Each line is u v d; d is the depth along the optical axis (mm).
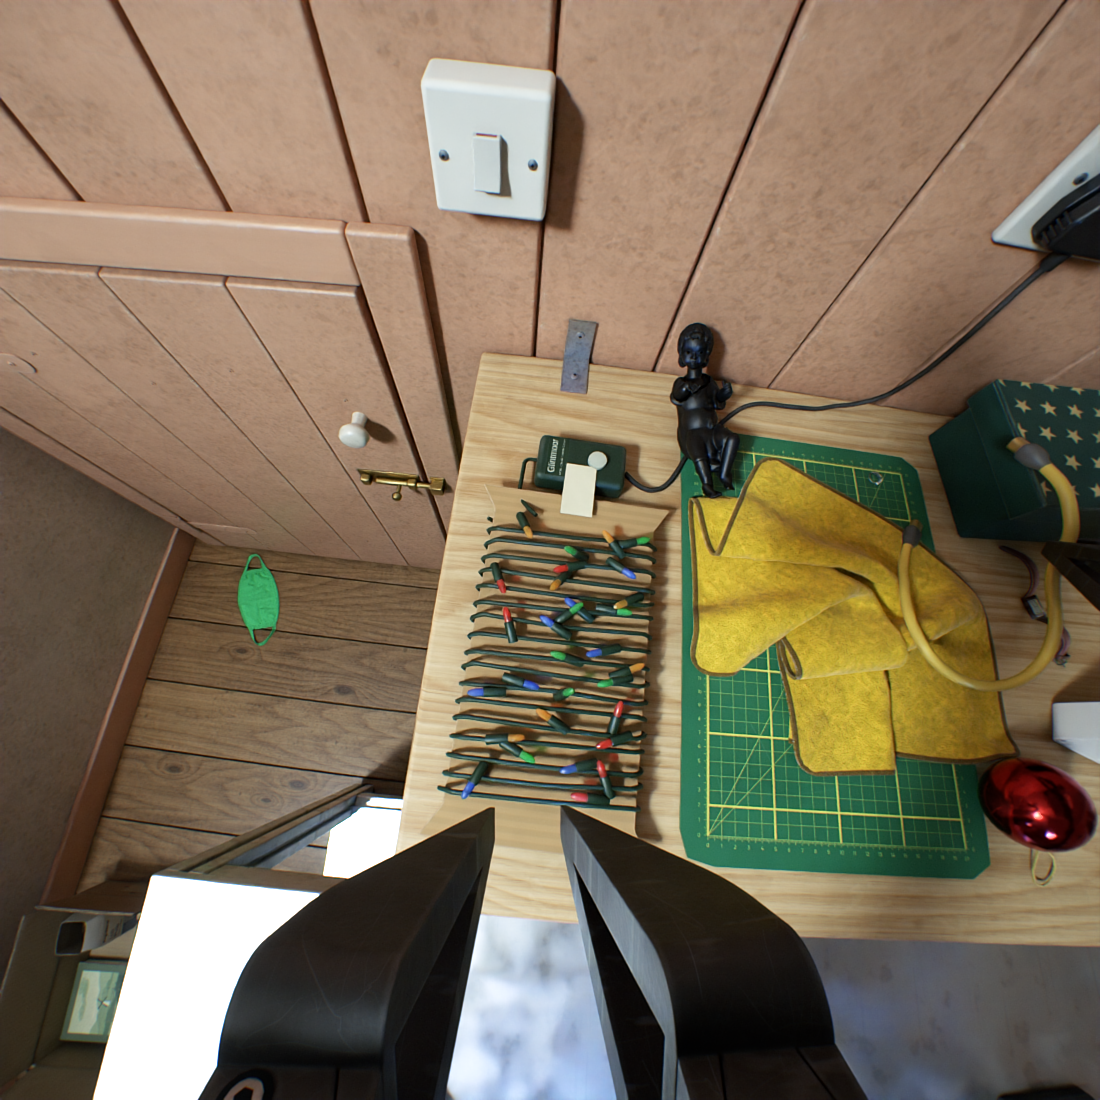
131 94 262
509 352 453
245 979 51
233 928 389
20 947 716
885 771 322
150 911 388
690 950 55
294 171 302
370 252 343
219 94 261
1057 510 335
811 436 434
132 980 370
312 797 970
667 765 328
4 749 734
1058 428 354
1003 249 300
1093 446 351
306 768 989
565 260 352
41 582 775
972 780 332
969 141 247
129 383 525
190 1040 359
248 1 221
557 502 374
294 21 227
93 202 327
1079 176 245
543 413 424
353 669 1068
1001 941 298
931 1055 383
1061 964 412
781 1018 50
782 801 321
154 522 1019
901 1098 371
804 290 351
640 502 398
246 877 422
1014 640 375
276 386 511
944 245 304
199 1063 354
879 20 206
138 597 995
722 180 285
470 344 447
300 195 317
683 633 359
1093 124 231
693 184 289
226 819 944
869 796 325
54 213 325
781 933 57
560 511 368
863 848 312
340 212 328
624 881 75
